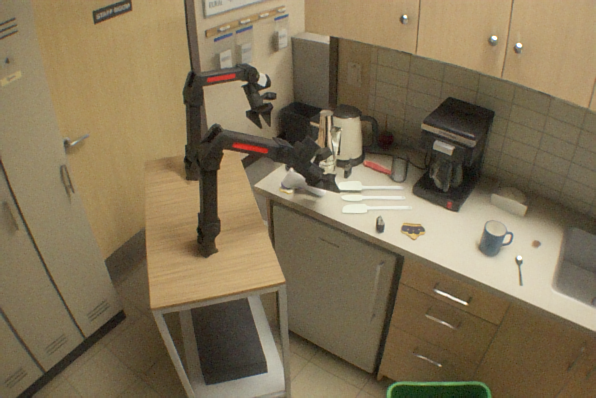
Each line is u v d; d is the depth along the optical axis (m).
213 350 1.911
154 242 1.555
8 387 1.688
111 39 1.951
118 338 2.234
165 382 2.031
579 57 1.045
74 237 1.837
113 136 2.192
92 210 2.215
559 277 1.526
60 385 1.959
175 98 2.515
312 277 1.890
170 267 1.456
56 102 1.800
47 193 1.640
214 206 1.396
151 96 2.339
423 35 1.332
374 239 1.505
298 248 1.842
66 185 1.712
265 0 2.937
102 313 2.131
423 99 1.787
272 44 3.228
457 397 1.519
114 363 2.102
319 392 2.000
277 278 1.416
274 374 1.923
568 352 1.245
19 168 1.485
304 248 1.818
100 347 2.178
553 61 1.107
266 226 2.973
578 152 1.462
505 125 1.614
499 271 1.345
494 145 1.691
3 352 1.630
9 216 1.508
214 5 2.582
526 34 1.117
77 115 1.937
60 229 1.755
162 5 2.151
